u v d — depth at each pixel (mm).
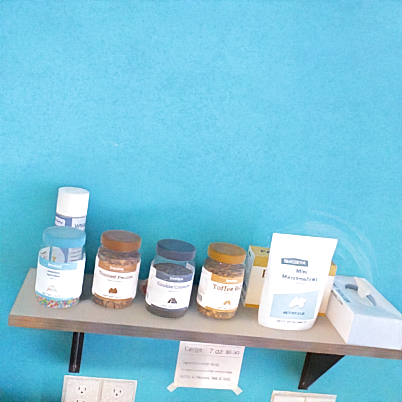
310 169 1263
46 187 1192
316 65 1199
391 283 1375
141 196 1226
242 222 1276
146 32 1132
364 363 1430
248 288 1214
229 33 1155
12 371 1300
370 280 1365
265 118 1216
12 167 1170
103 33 1121
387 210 1318
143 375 1351
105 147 1185
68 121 1160
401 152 1282
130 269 1085
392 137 1269
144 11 1120
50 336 1289
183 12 1131
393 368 1447
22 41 1105
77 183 1199
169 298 1084
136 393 1362
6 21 1090
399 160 1287
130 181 1213
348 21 1182
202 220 1261
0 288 1240
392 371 1449
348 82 1219
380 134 1263
